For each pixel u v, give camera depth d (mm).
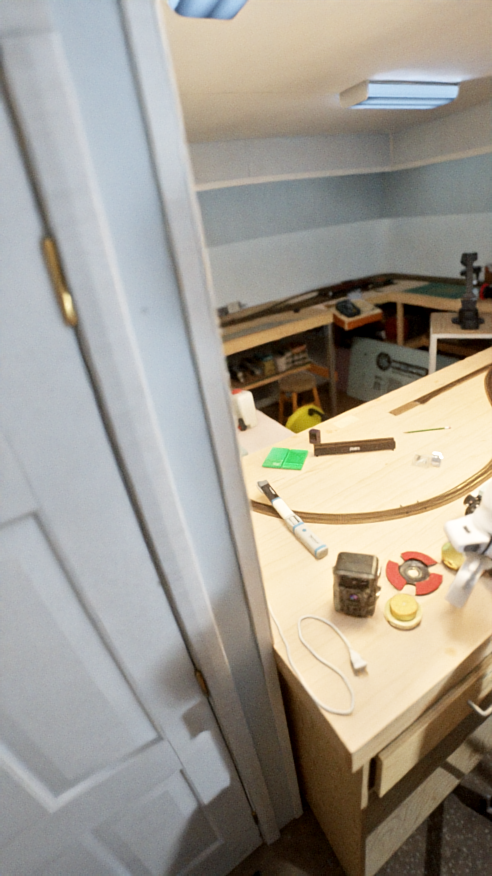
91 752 677
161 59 363
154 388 493
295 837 1220
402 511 1061
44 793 662
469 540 688
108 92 359
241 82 1343
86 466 488
